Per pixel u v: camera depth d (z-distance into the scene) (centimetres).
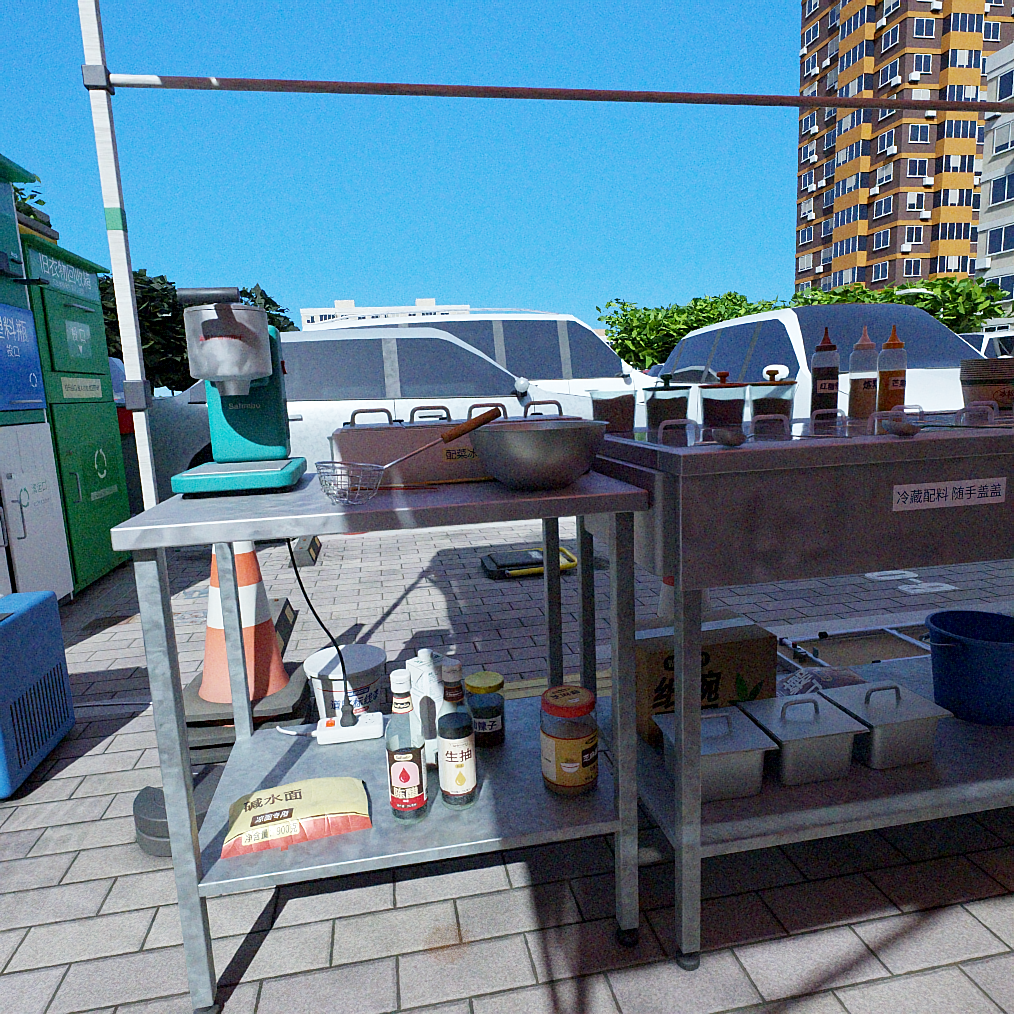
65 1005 114.0
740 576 104.6
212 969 110.0
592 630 162.0
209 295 109.1
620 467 119.6
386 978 116.6
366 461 121.5
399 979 116.3
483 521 102.2
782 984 112.2
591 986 113.3
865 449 103.7
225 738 186.3
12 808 170.9
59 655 200.5
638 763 138.0
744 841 114.0
